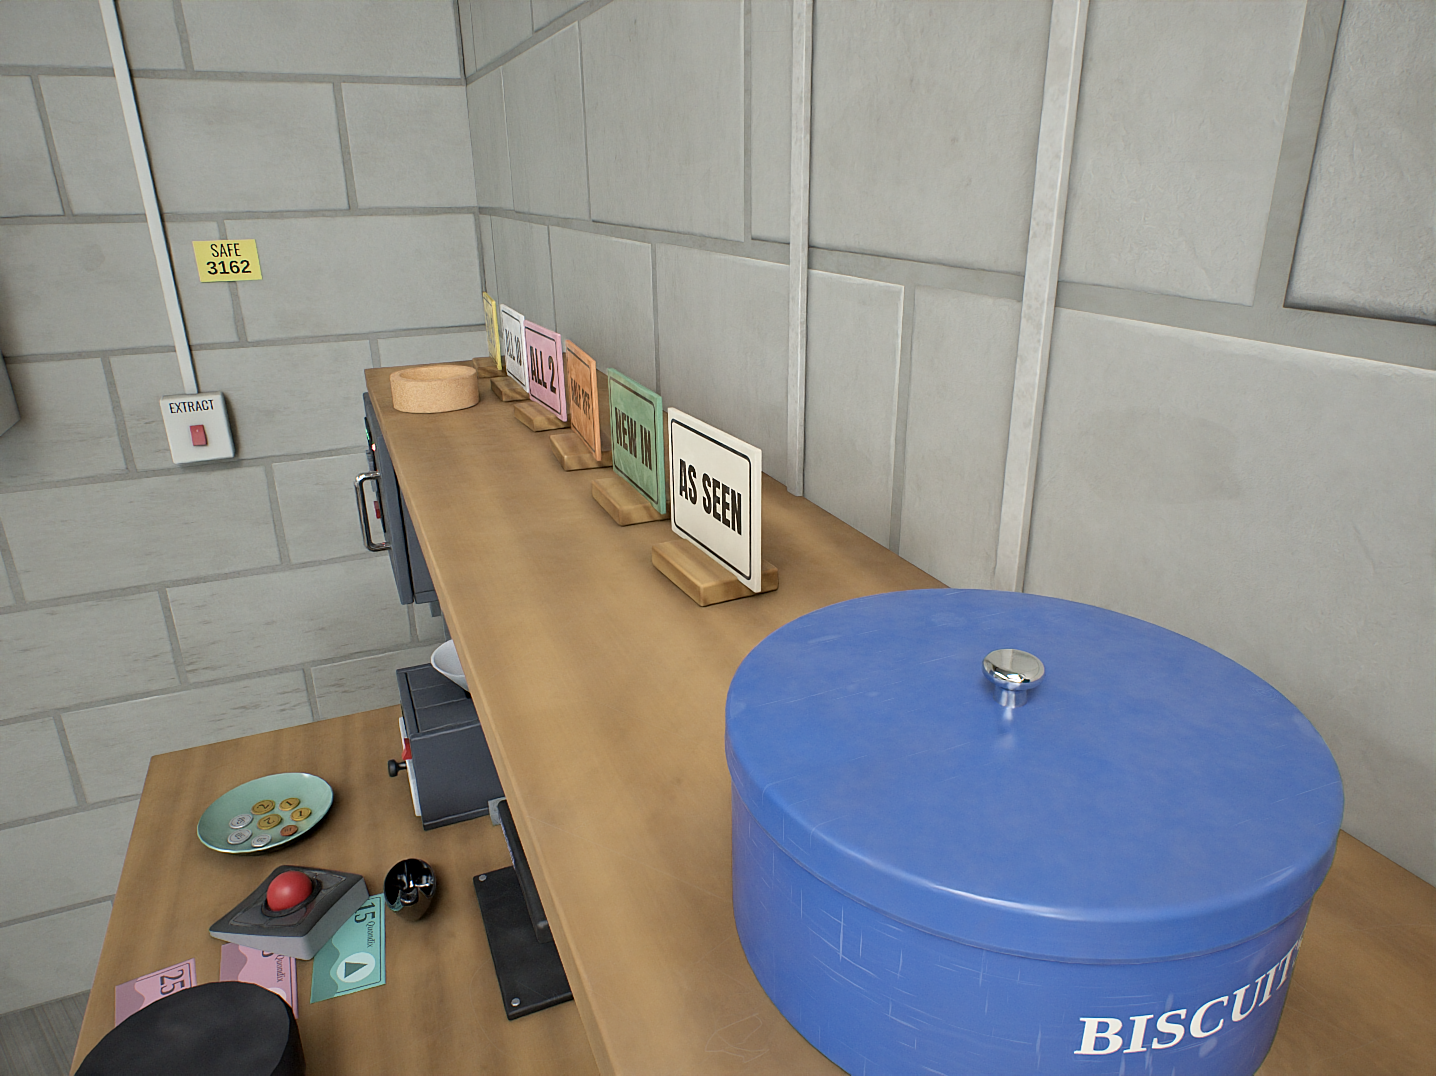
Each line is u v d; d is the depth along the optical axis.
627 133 0.939
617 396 0.672
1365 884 0.308
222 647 1.880
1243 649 0.365
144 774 1.900
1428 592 0.298
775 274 0.687
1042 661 0.297
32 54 1.471
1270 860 0.212
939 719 0.266
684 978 0.275
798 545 0.598
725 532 0.521
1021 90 0.430
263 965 0.923
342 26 1.621
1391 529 0.306
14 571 1.693
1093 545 0.431
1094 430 0.420
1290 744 0.255
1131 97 0.375
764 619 0.498
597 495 0.677
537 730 0.401
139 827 1.124
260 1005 0.752
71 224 1.561
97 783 1.869
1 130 1.485
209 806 1.123
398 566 1.441
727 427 0.815
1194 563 0.380
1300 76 0.313
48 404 1.630
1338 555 0.324
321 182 1.684
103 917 1.963
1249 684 0.285
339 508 1.881
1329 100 0.303
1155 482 0.392
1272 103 0.322
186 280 1.651
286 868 1.033
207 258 1.650
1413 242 0.287
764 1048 0.253
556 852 0.328
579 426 0.795
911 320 0.540
